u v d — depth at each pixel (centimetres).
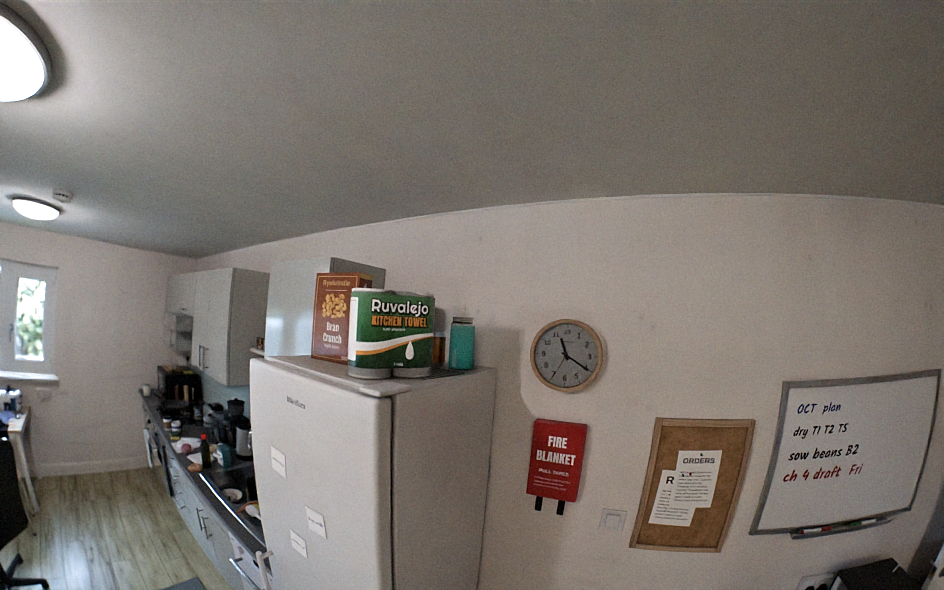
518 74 50.0
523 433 106.3
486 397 102.6
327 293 98.4
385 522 57.3
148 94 43.4
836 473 48.2
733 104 43.8
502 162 85.5
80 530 88.3
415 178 99.3
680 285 87.9
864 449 43.7
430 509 72.5
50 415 130.8
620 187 92.6
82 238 174.7
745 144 54.7
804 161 51.5
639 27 34.1
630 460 87.5
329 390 64.8
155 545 122.0
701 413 79.1
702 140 58.7
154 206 116.1
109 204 105.1
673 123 55.6
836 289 59.5
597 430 94.5
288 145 76.1
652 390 88.1
